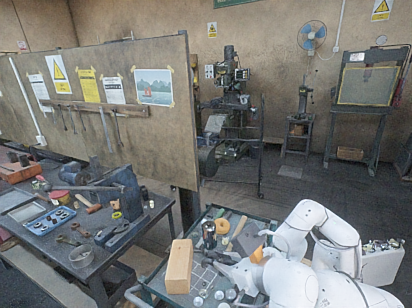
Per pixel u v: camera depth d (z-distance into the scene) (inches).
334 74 135.74
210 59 171.62
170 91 44.72
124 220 45.84
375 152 127.02
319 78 140.46
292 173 131.79
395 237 82.83
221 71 136.31
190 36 172.56
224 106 144.44
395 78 108.21
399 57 106.18
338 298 15.92
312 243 81.96
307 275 15.44
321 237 84.43
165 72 43.60
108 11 202.46
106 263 39.50
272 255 18.85
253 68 158.28
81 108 60.86
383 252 59.89
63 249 42.28
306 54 139.06
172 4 169.99
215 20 158.68
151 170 57.04
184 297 33.53
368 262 60.01
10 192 63.13
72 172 61.71
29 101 75.44
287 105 156.31
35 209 54.80
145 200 55.84
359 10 119.79
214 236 40.85
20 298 68.40
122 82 50.45
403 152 128.64
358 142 143.04
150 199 56.54
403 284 66.36
